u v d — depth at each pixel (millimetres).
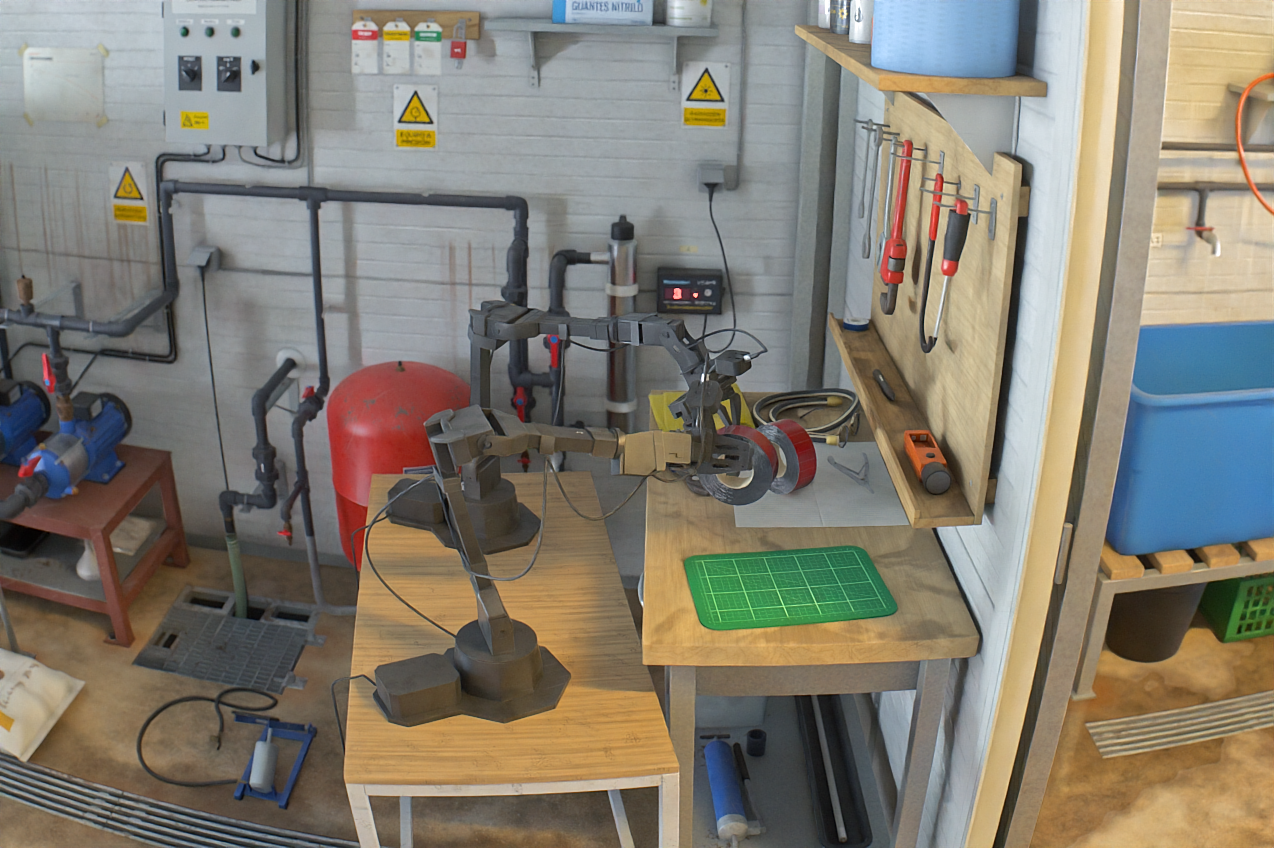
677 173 2887
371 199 2764
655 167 2881
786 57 2860
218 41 2589
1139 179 1295
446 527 1955
